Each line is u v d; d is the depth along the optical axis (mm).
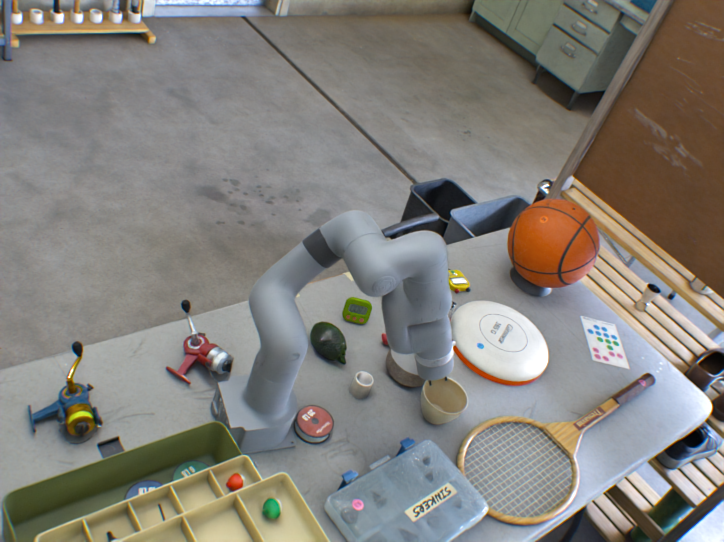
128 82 3583
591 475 1565
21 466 1207
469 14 5831
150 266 2692
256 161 3404
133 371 1414
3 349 2241
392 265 1176
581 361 1840
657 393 1835
